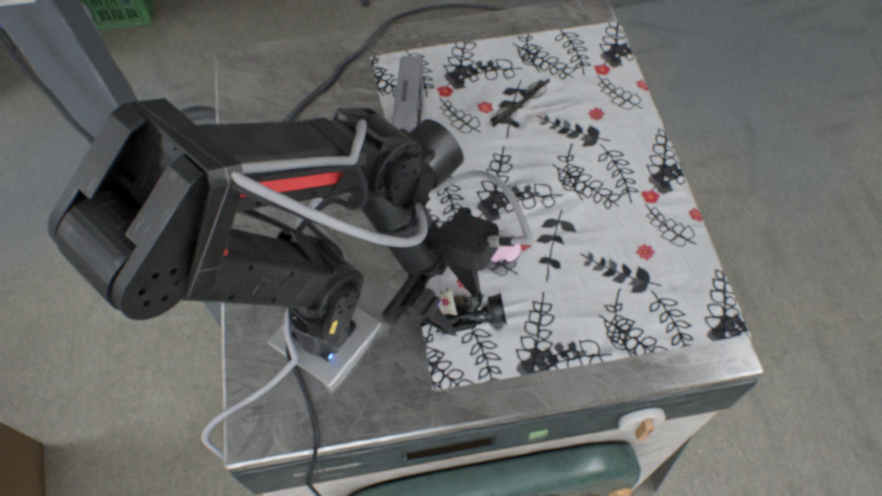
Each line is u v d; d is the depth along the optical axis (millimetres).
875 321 1739
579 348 806
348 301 716
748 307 1762
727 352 802
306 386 790
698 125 2045
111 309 1785
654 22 2250
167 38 2247
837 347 1707
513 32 1054
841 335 1722
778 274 1805
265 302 619
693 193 1930
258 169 458
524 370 794
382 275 857
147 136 464
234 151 485
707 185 1942
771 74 2135
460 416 771
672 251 866
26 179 1986
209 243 469
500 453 919
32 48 733
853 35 2207
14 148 2040
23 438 1539
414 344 813
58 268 1845
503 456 937
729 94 2100
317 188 571
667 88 2115
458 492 911
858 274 1802
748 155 1990
